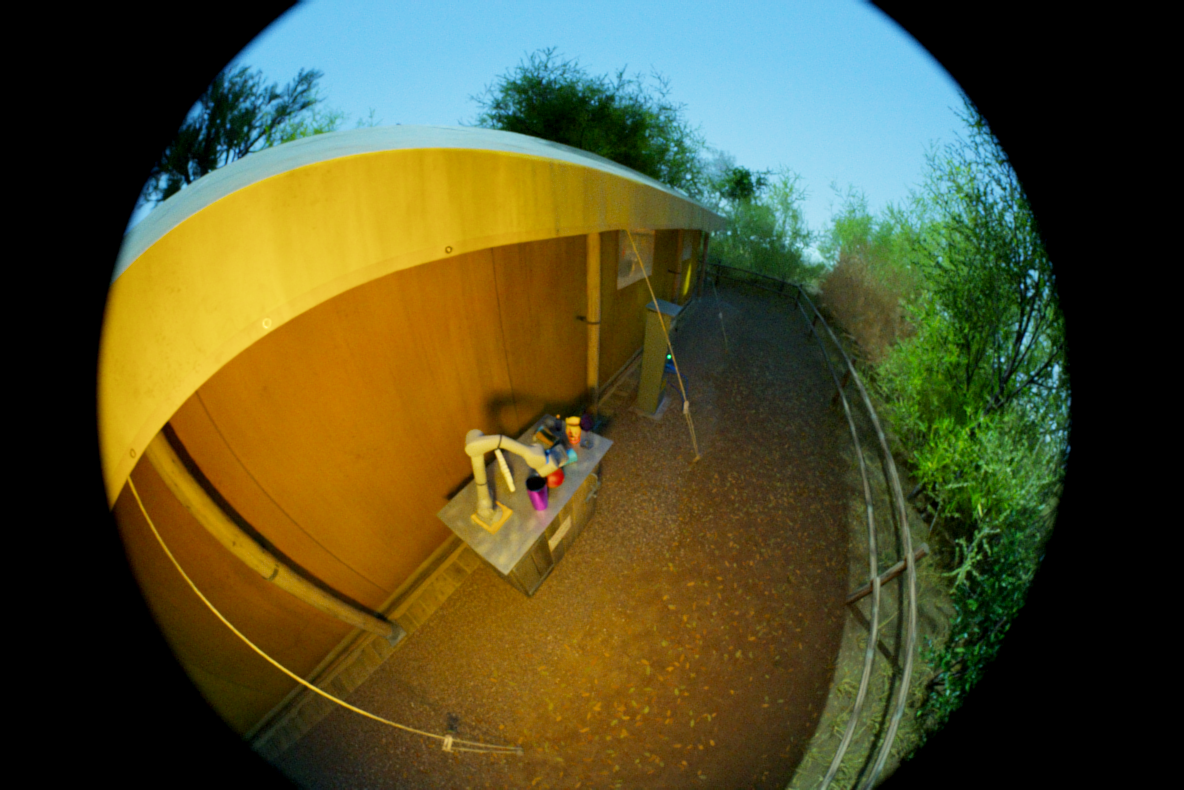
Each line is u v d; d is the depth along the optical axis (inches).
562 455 46.12
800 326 215.63
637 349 151.86
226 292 7.29
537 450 38.30
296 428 27.61
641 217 60.61
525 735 28.42
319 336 28.28
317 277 14.41
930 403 62.26
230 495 16.40
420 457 52.50
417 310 42.49
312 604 23.75
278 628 19.06
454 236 24.21
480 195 24.61
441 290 45.29
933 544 38.93
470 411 62.01
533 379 79.69
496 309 58.80
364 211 15.60
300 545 28.46
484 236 27.68
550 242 65.45
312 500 31.19
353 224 15.35
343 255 15.88
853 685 19.86
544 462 38.47
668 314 88.59
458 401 57.96
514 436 79.92
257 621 14.79
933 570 29.90
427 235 21.80
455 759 19.33
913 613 15.77
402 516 50.92
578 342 94.72
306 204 10.68
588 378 96.11
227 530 12.24
